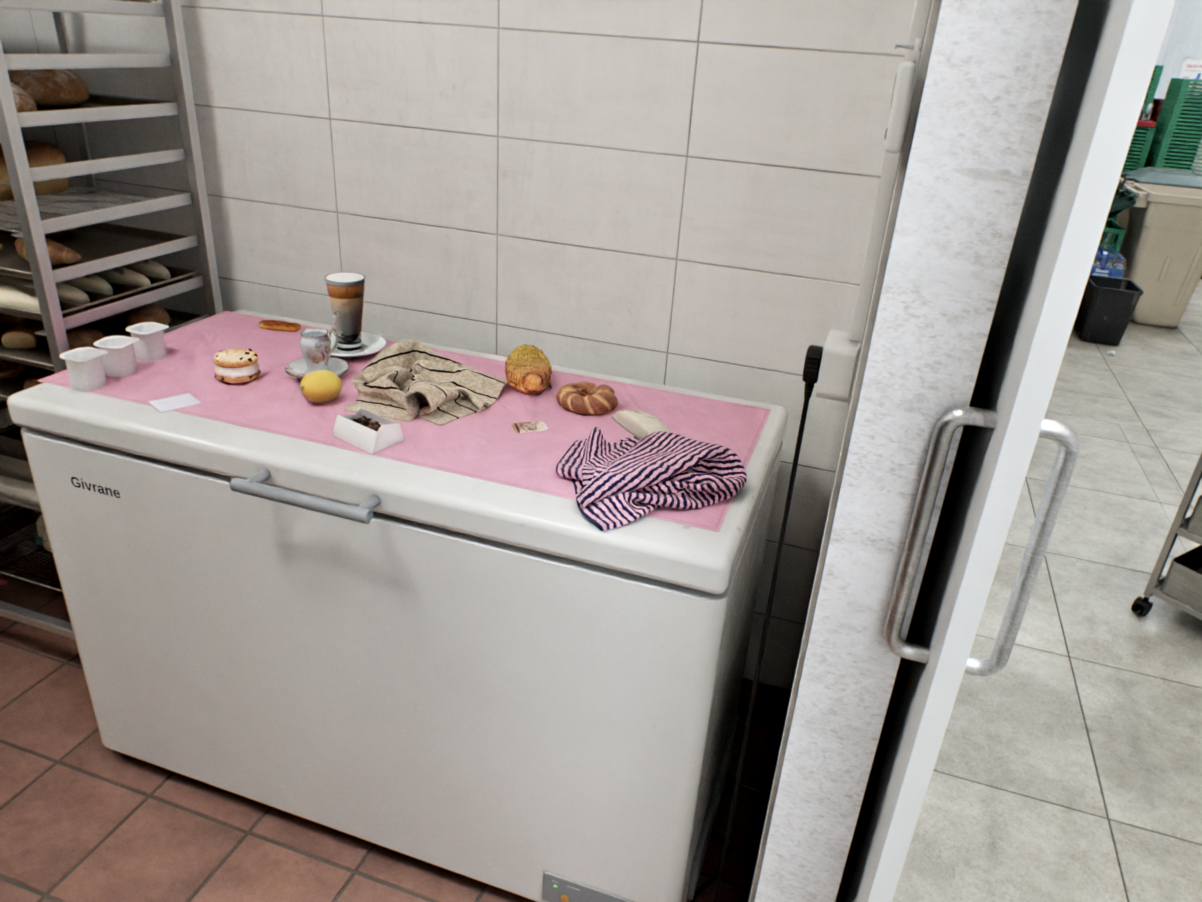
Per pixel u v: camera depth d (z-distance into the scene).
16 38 2.044
